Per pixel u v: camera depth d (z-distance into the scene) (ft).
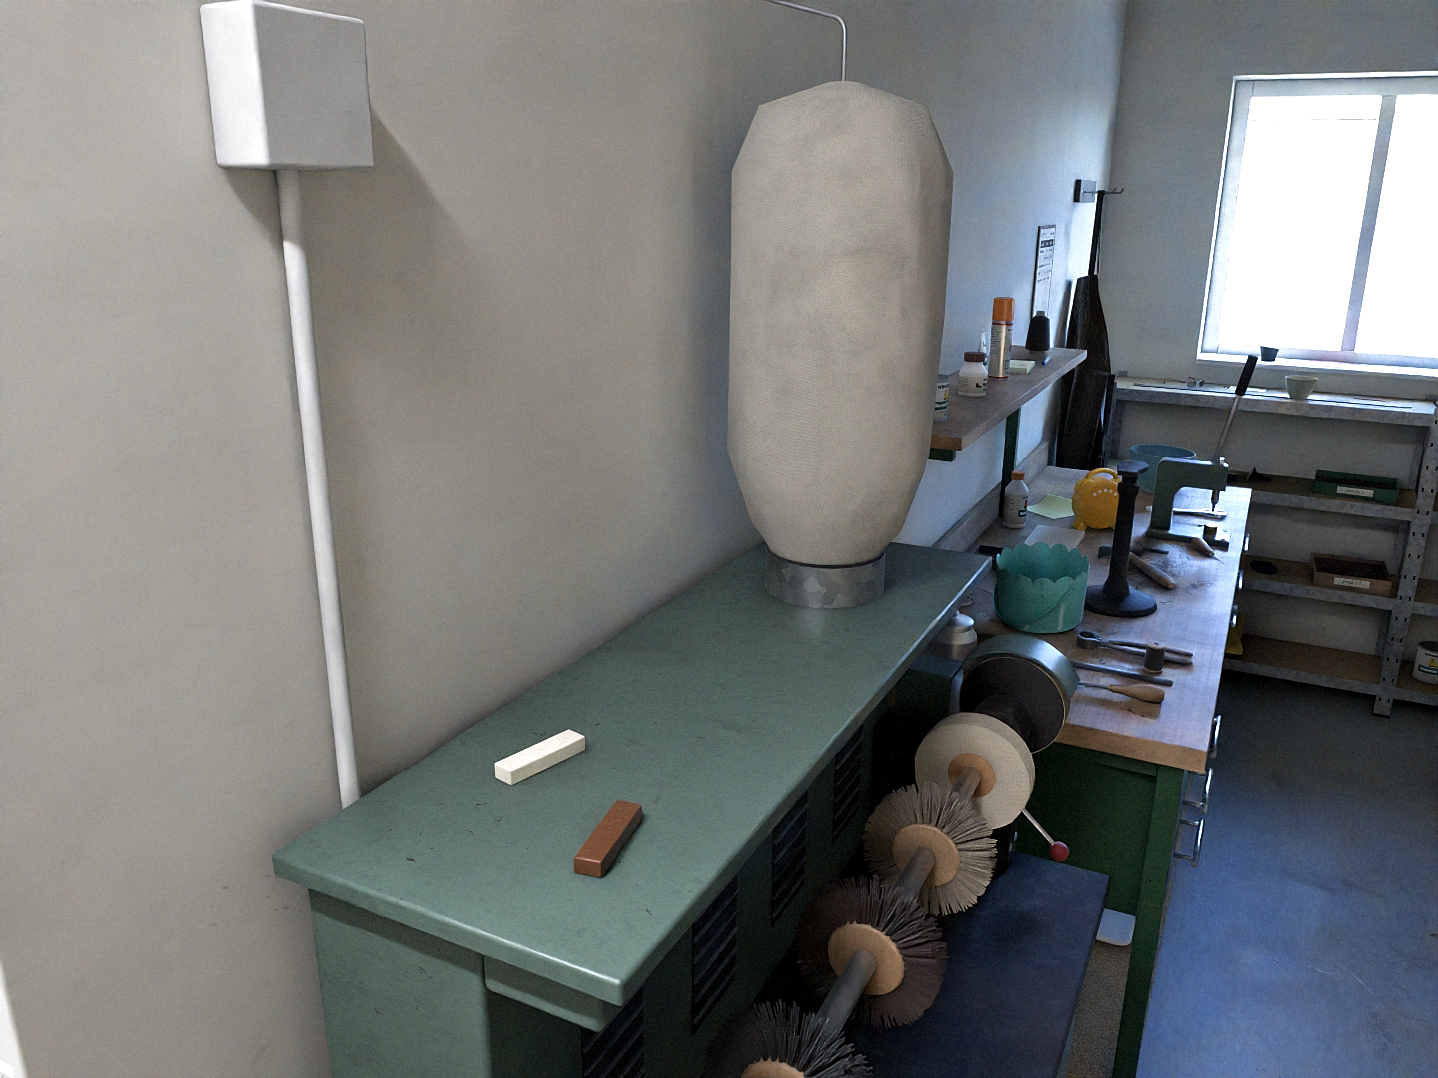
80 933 2.353
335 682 2.850
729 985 4.006
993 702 5.009
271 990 2.881
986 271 8.584
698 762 3.181
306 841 2.774
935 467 8.050
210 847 2.637
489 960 2.550
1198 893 9.459
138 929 2.485
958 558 4.984
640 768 3.145
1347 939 8.865
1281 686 13.497
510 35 3.190
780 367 3.997
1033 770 4.576
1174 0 12.615
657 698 3.581
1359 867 9.829
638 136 3.876
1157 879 6.138
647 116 3.910
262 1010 2.861
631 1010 3.310
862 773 5.159
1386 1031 7.871
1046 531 9.308
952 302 7.833
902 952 3.432
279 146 2.331
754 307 4.011
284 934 2.895
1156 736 5.887
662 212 4.097
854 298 3.861
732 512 5.024
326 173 2.662
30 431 2.107
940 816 4.033
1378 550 13.155
